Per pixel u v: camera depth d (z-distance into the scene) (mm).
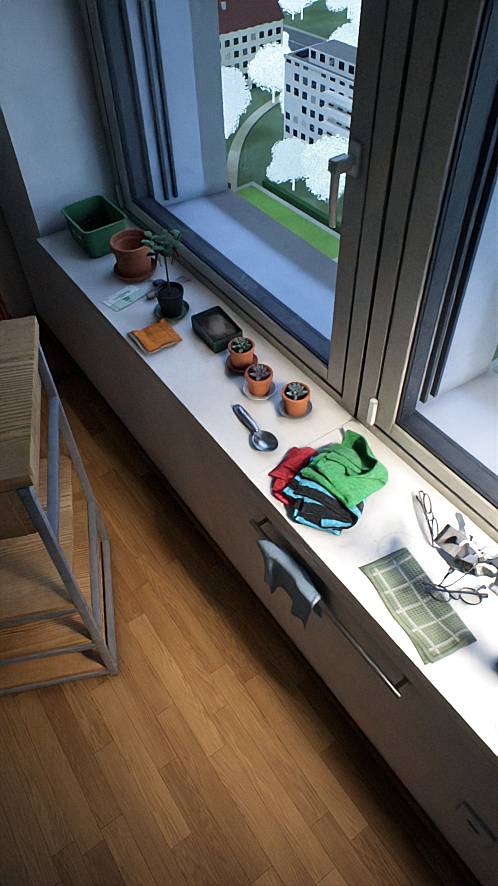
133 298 2027
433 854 1593
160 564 2174
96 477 2438
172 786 1719
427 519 1405
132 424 2435
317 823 1648
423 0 945
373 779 1710
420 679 1231
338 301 1479
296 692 1871
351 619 1446
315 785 1706
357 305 1423
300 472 1488
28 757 1782
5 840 1651
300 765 1740
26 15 1854
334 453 1505
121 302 2016
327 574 1390
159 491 2381
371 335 1430
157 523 2286
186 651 1967
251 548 1854
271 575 1590
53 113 2065
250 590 2052
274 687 1883
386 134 1124
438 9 931
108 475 2442
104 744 1797
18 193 2289
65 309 2510
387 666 1393
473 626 1264
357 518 1393
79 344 2588
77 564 1894
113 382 2383
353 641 1381
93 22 1885
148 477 2428
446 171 1055
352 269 1381
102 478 2433
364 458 1521
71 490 1808
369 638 1407
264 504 1529
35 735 1820
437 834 1587
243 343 1738
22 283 2942
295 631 1861
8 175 2293
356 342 1492
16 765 1770
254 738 1791
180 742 1792
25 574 1628
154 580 2135
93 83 2080
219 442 1613
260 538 1740
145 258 2050
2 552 1675
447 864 1578
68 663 1891
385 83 1074
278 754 1761
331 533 1421
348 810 1664
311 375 1743
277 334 1803
